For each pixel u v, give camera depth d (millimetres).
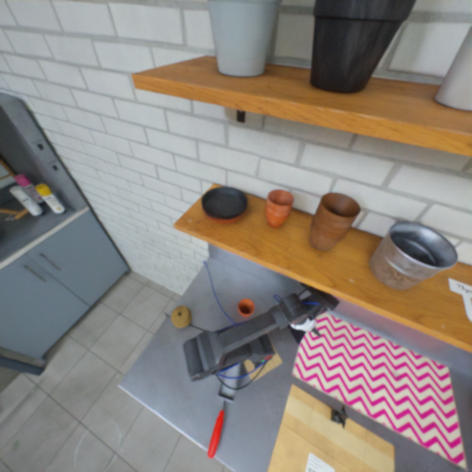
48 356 1538
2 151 1232
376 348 839
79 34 616
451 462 635
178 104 622
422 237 488
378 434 672
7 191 1360
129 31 543
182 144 715
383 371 786
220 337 505
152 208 1094
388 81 369
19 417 1311
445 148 234
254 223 626
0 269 1089
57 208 1270
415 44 350
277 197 584
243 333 505
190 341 517
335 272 519
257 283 1022
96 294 1722
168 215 1066
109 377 1464
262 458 628
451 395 744
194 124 643
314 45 296
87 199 1390
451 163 433
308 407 708
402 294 484
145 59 575
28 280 1224
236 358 606
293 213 662
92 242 1522
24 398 1374
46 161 1103
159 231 1229
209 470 1188
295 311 512
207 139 659
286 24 404
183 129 674
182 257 1325
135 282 1962
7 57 818
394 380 768
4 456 1199
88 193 1318
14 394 1386
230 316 910
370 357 817
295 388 742
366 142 473
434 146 237
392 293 485
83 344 1598
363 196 559
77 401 1372
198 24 468
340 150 511
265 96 285
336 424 681
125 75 638
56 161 1144
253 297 973
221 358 488
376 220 586
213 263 1092
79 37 622
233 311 925
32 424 1292
